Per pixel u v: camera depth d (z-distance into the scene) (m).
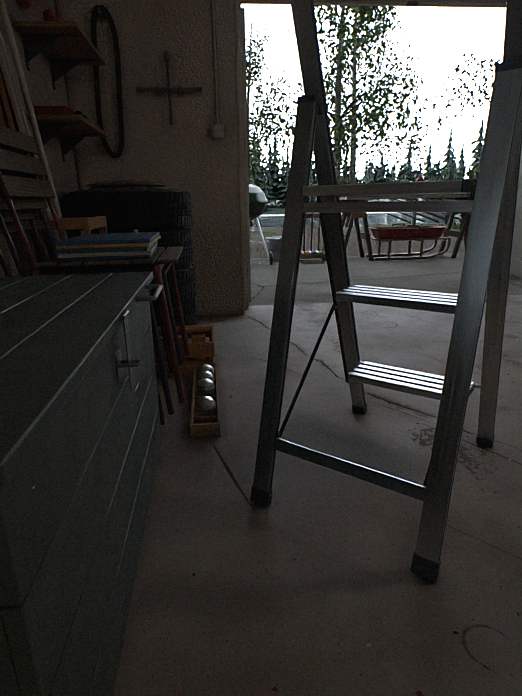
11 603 0.367
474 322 0.817
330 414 1.575
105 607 0.621
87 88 2.505
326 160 1.089
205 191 2.725
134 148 2.616
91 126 2.115
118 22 2.427
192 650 0.757
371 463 1.278
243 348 2.298
